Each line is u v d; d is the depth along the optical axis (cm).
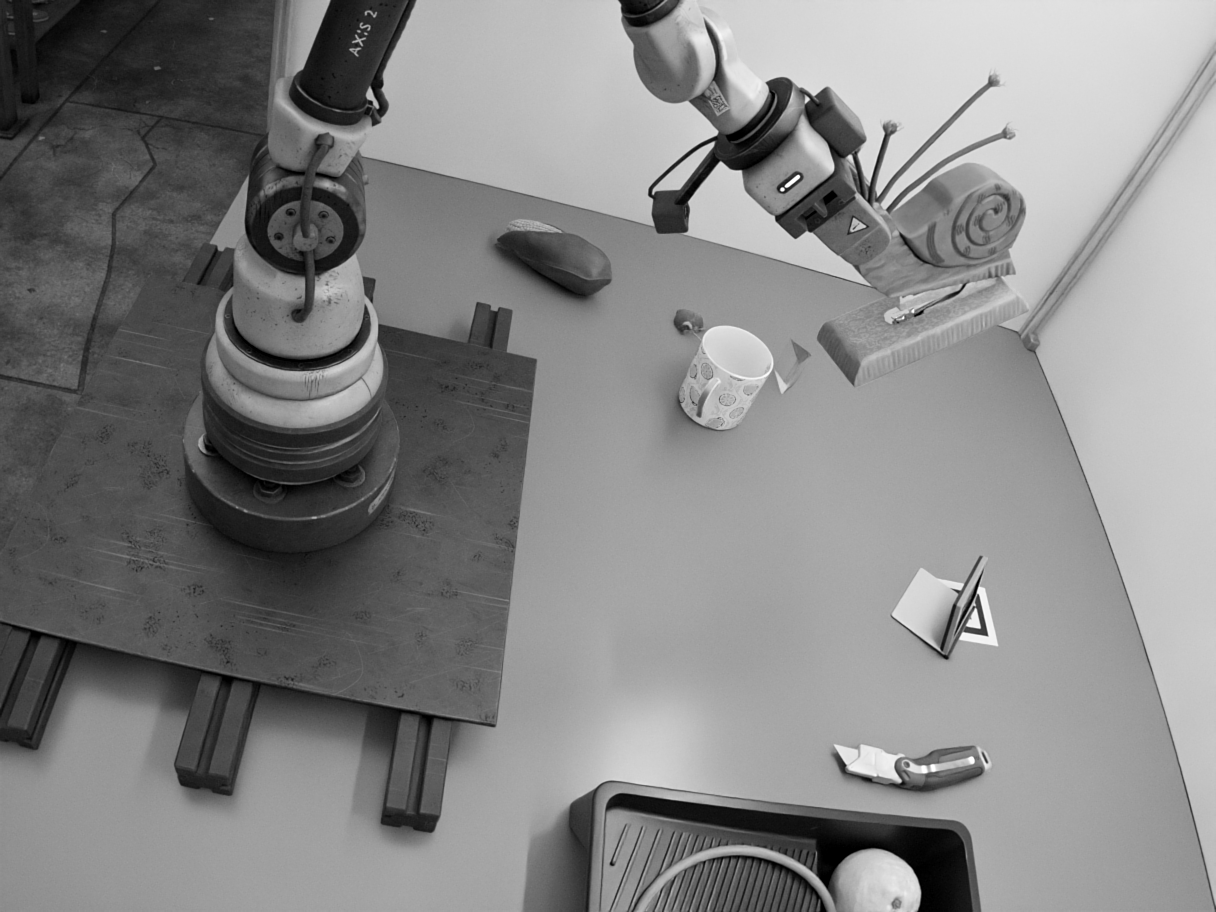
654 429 99.3
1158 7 95.1
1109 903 74.7
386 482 74.6
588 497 90.7
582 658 78.8
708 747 76.3
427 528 77.5
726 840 66.6
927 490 104.9
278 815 63.2
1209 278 97.8
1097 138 109.5
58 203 229.5
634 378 103.7
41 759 60.3
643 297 113.9
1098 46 100.1
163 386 79.5
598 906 58.2
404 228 110.5
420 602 72.8
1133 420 108.1
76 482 70.7
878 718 82.5
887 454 107.1
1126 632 98.7
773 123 55.3
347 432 67.2
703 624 84.4
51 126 250.2
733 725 78.3
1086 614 98.8
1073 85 104.4
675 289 116.8
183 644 64.8
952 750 79.7
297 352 61.9
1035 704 88.3
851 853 70.6
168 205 240.0
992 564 99.9
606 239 119.9
